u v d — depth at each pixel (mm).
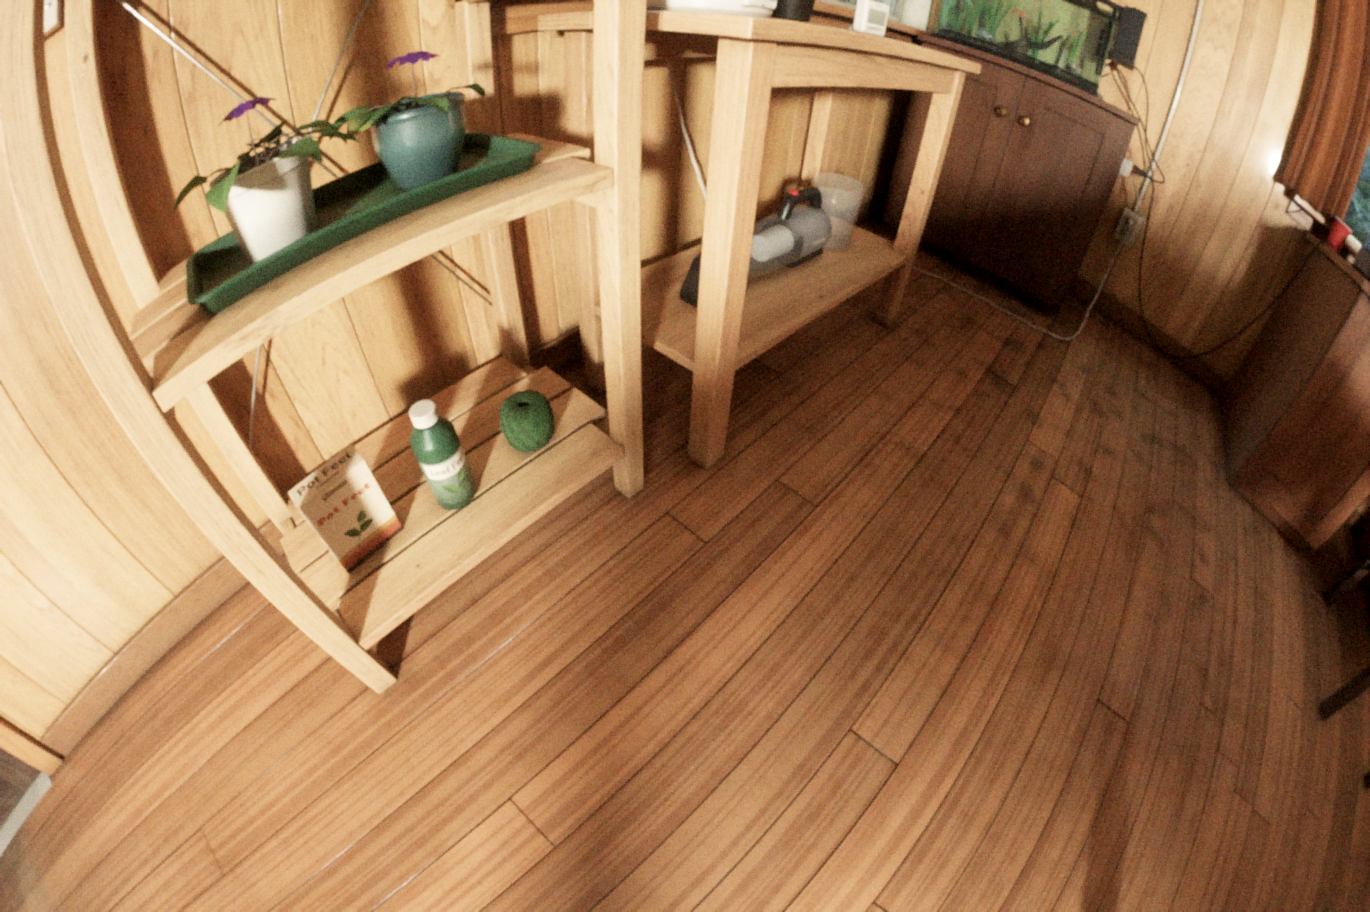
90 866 260
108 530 425
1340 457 676
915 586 789
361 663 554
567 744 607
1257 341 1073
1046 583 803
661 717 642
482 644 681
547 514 830
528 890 482
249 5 254
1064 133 1034
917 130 1326
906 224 1057
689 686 672
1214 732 600
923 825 557
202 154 335
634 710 645
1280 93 577
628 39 366
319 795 504
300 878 422
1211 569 835
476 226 391
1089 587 800
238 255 354
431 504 678
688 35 646
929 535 854
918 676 693
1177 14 689
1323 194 612
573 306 994
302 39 342
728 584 774
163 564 531
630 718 637
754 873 520
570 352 1046
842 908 490
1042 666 703
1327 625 723
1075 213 1150
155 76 218
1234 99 733
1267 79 586
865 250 1095
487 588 738
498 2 483
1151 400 1218
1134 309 1438
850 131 1326
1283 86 551
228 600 655
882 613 757
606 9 341
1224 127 823
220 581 630
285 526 650
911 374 1137
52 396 286
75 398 322
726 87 464
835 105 1000
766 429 985
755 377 1082
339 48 387
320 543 619
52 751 331
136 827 361
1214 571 832
